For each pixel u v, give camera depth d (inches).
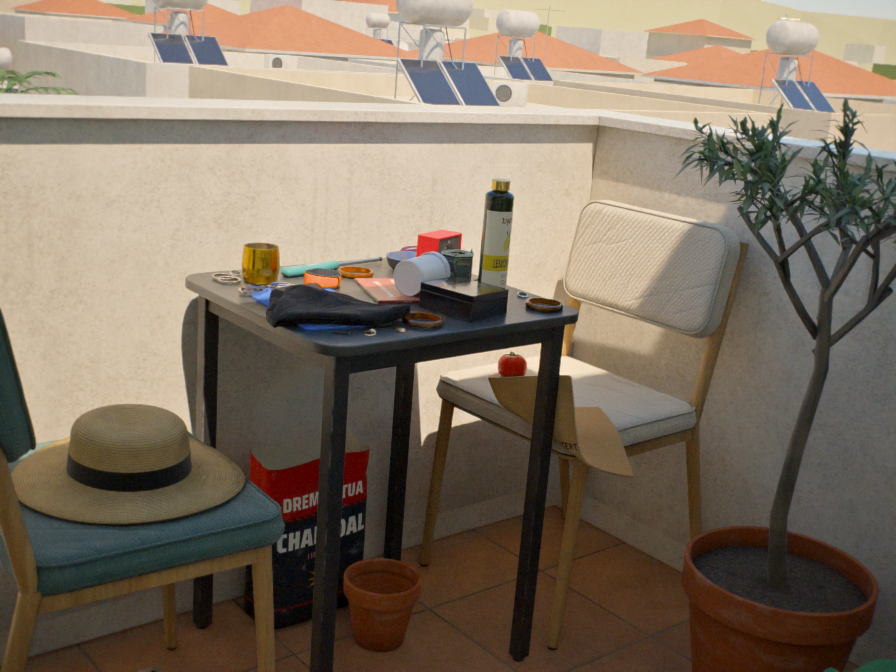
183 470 67.37
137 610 85.66
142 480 65.26
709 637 76.87
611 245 97.86
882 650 86.97
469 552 102.80
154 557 61.15
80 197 74.35
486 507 108.05
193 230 80.30
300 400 90.38
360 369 67.96
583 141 103.45
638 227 95.87
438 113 90.76
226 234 82.10
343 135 86.38
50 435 77.39
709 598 75.34
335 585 71.06
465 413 102.86
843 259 74.64
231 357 85.14
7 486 55.43
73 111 71.78
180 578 63.09
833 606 76.30
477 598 94.57
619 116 102.93
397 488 95.51
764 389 92.84
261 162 82.40
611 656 87.32
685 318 91.55
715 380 96.72
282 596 86.42
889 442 84.50
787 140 90.25
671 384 100.65
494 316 74.74
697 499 95.44
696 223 91.74
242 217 82.58
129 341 79.36
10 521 55.98
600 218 99.13
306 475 84.88
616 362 105.64
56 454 70.16
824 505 89.58
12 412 54.65
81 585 58.89
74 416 78.17
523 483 110.61
